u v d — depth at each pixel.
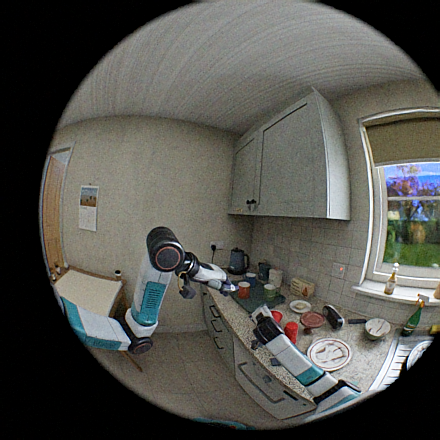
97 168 0.619
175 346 0.770
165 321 0.960
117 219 0.799
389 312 0.336
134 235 0.899
